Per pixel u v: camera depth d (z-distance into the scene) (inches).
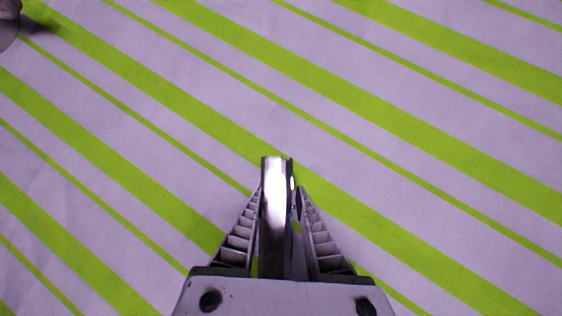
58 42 10.31
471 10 8.24
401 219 7.46
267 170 7.20
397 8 8.59
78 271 8.53
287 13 9.12
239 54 9.10
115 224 8.64
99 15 10.26
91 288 8.37
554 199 7.02
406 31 8.41
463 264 7.05
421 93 8.00
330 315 2.65
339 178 7.90
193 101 9.03
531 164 7.25
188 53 9.40
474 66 7.92
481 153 7.47
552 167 7.16
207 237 8.14
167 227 8.38
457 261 7.08
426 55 8.19
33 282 8.68
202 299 2.64
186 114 8.98
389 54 8.36
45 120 9.75
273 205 7.01
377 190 7.69
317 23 8.90
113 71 9.71
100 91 9.63
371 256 7.40
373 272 7.32
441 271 7.10
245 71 8.96
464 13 8.25
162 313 7.93
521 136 7.40
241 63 9.03
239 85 8.90
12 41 10.60
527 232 6.98
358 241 7.52
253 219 5.90
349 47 8.59
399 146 7.82
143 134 9.08
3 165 9.66
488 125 7.58
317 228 5.62
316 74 8.58
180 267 8.09
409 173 7.65
